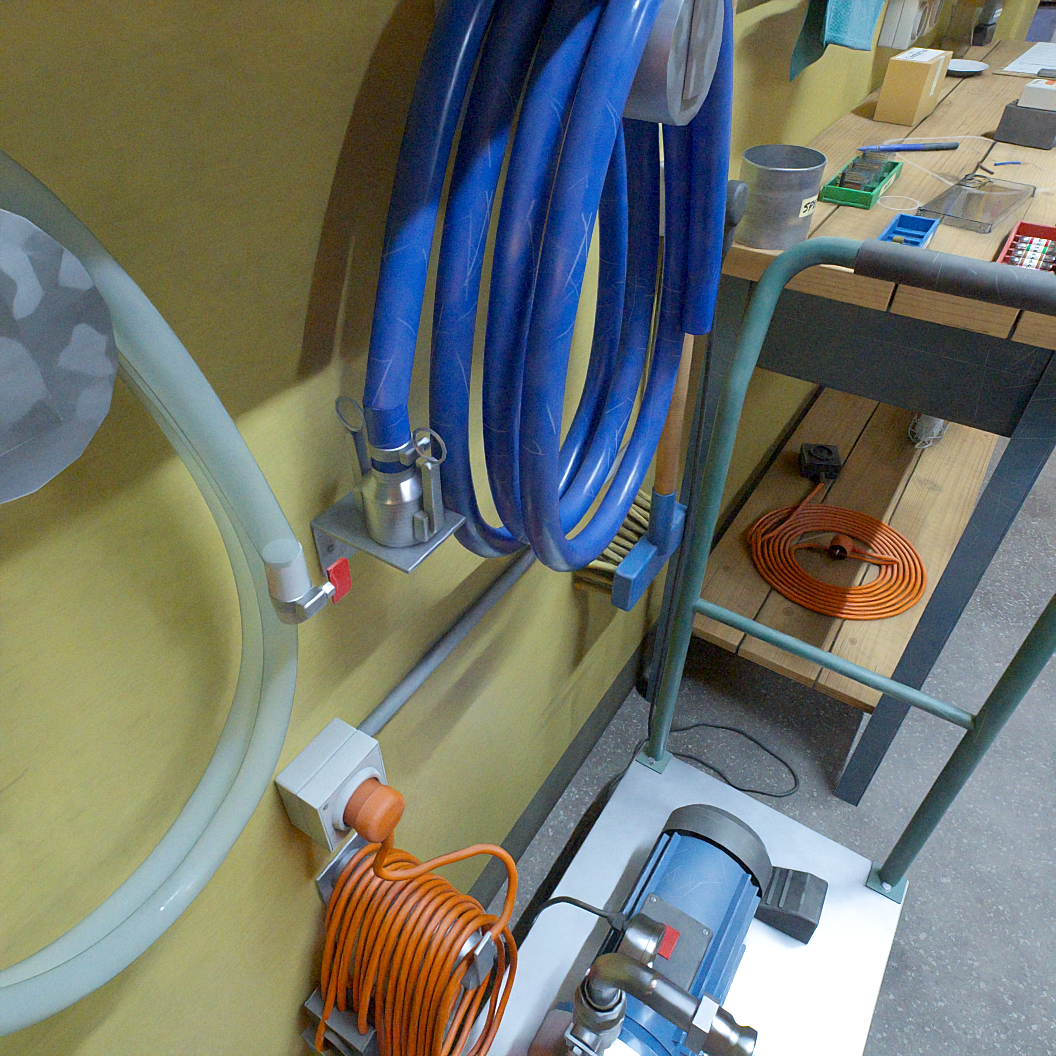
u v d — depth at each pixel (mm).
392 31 420
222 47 344
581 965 977
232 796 544
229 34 344
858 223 907
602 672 1261
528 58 404
